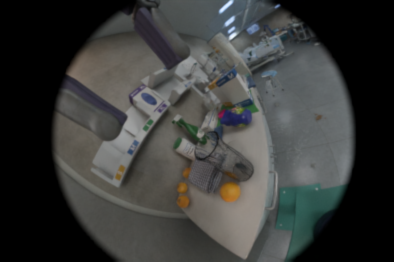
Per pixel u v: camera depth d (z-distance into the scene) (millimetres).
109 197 169
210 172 276
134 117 348
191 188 383
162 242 130
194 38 1182
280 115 926
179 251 112
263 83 1624
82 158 117
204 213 238
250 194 182
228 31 2163
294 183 428
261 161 218
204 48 1315
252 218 130
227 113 366
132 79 342
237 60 1933
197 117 670
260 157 228
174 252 101
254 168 224
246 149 290
